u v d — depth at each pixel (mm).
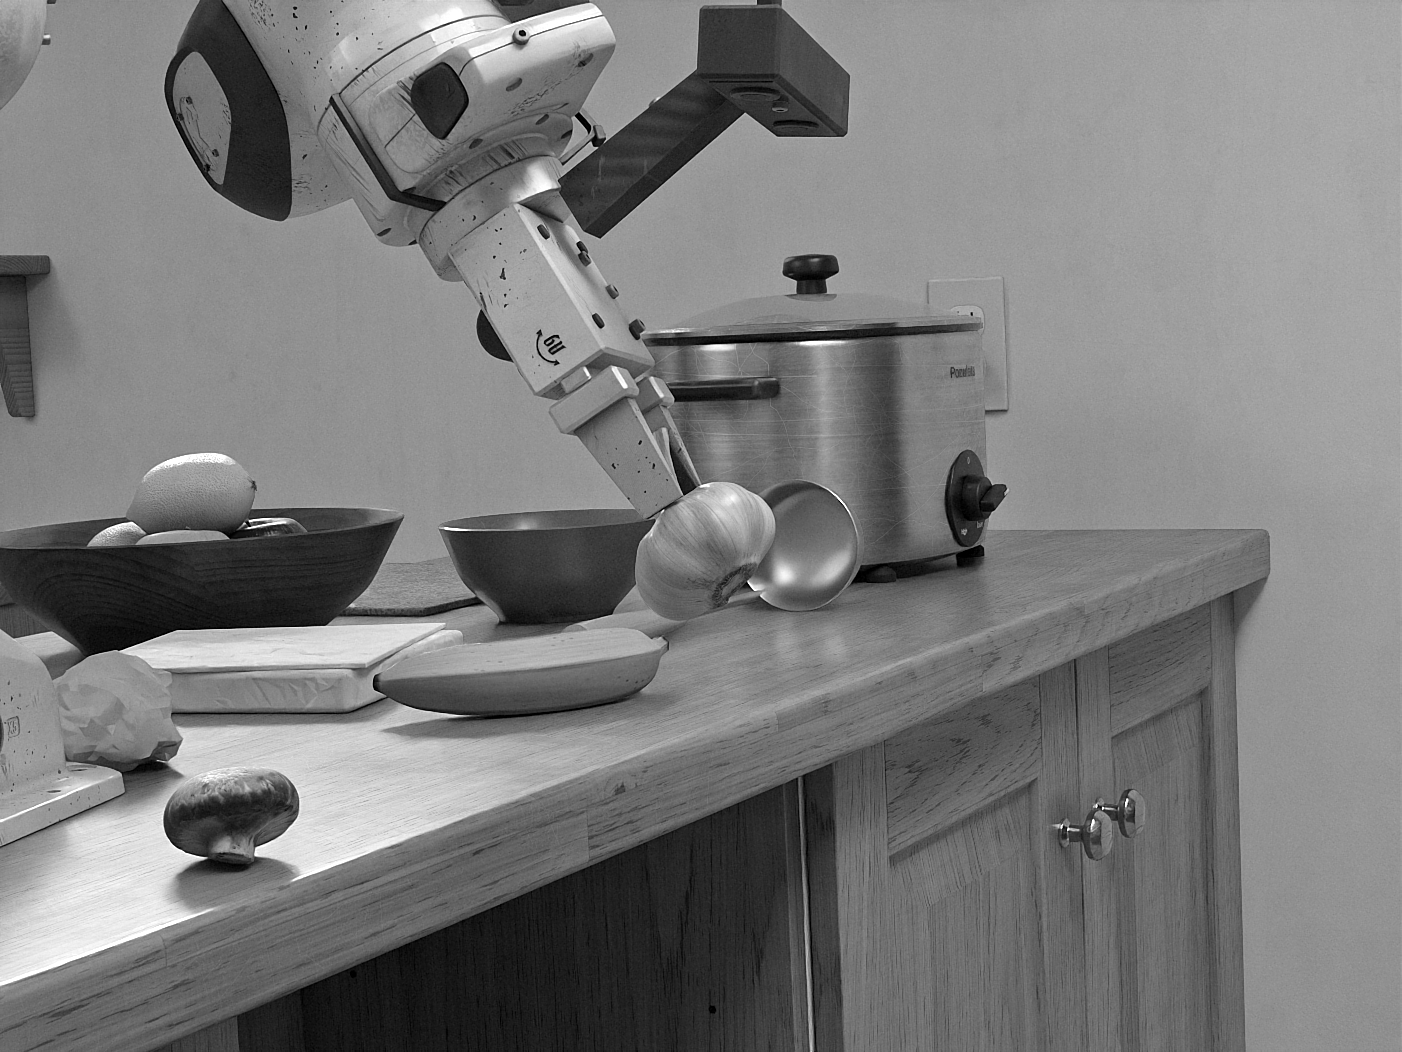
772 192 2217
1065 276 2098
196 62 989
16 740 1018
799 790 1352
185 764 1130
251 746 1172
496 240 915
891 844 1413
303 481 2487
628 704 1248
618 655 1245
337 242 2440
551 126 943
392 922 923
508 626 1604
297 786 1060
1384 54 1957
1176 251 2051
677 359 1771
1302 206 1999
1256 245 2019
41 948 790
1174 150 2043
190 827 893
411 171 913
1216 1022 2007
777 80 866
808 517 1644
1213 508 2057
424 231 936
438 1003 1454
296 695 1266
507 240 914
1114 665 1768
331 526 1681
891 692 1337
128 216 2559
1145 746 1849
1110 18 2058
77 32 2568
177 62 1002
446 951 1448
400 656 1325
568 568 1581
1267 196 2011
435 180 925
